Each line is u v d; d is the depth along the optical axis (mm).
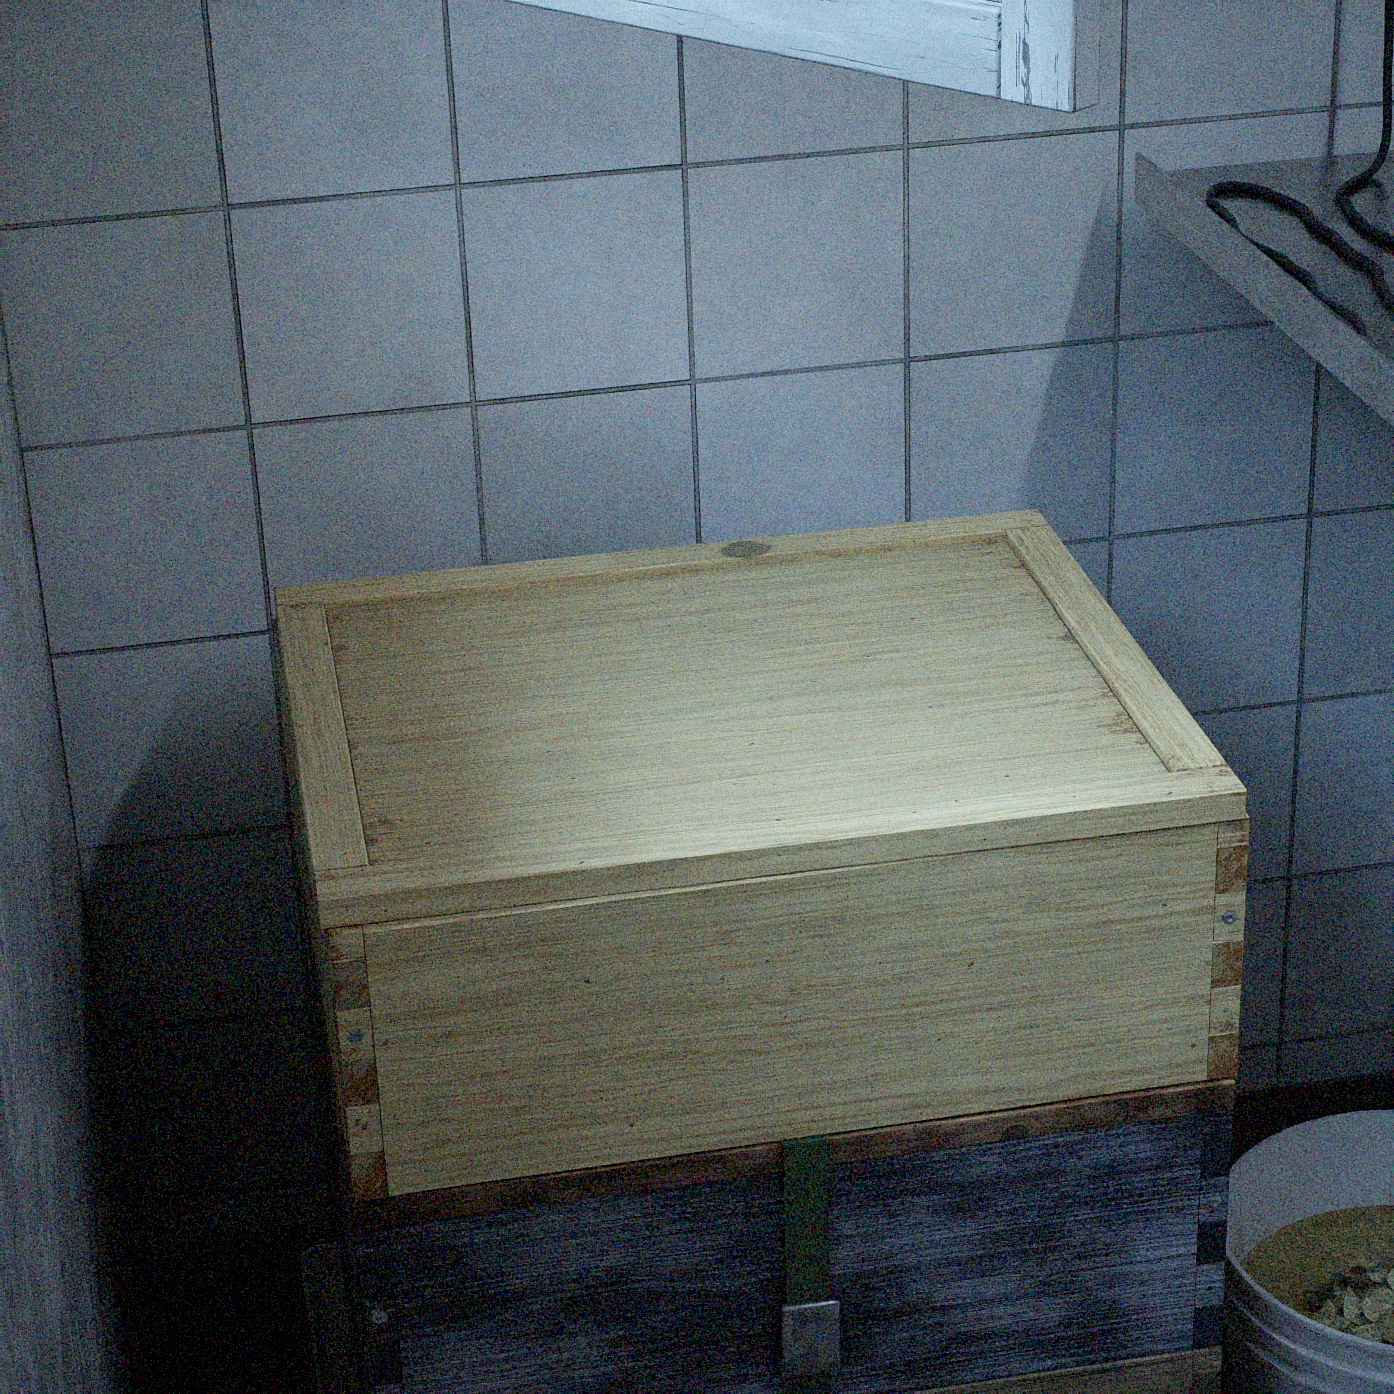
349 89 1947
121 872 2150
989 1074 1711
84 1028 1963
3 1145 1214
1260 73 2063
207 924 2181
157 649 2084
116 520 2039
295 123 1949
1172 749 1706
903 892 1650
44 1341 1307
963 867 1651
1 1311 1116
